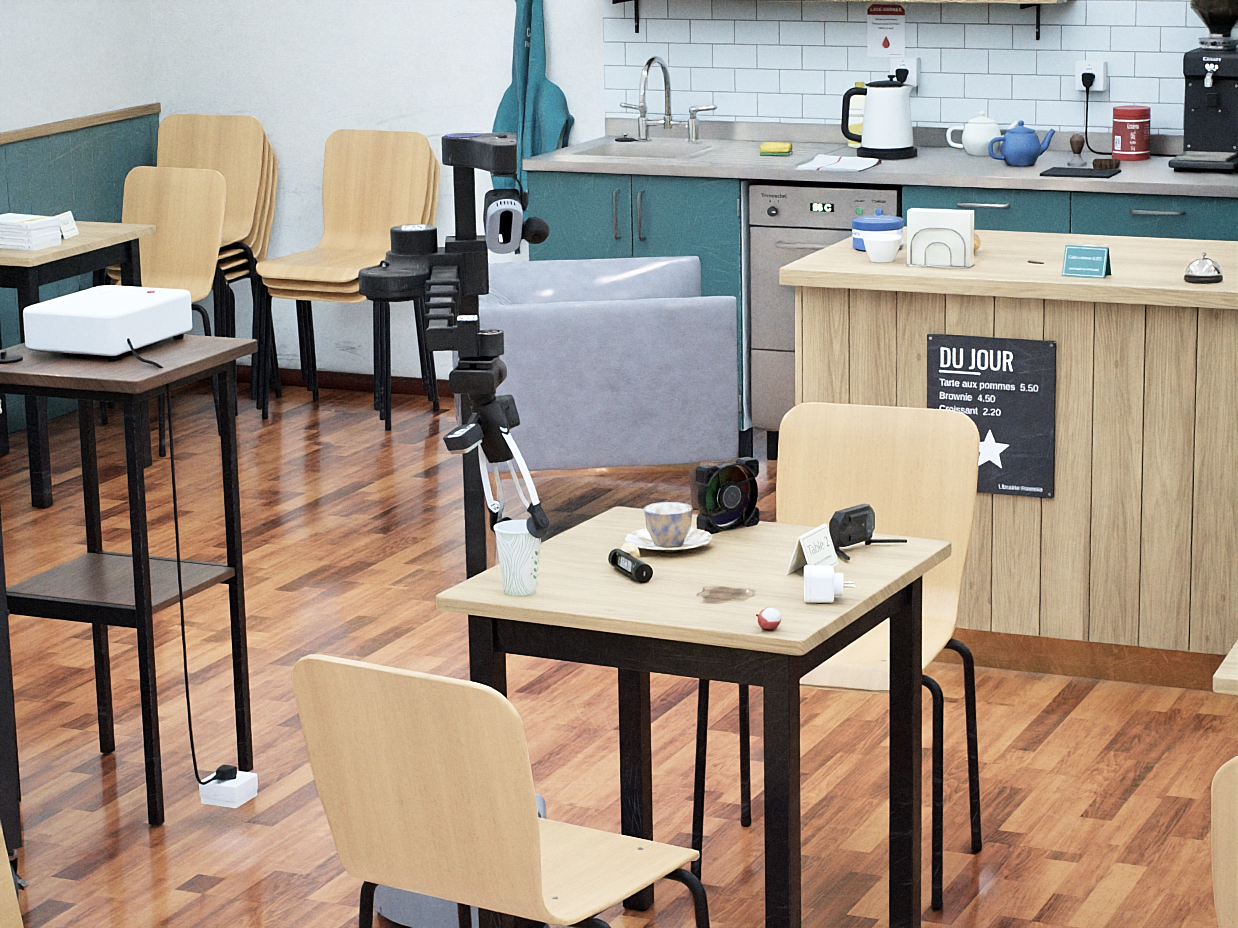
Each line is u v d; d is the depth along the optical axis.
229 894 5.513
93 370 5.722
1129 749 6.221
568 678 6.791
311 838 5.796
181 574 6.031
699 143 9.186
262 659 6.987
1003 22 8.839
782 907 4.636
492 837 4.104
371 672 4.087
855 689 5.292
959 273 6.619
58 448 9.259
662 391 7.538
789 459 5.741
